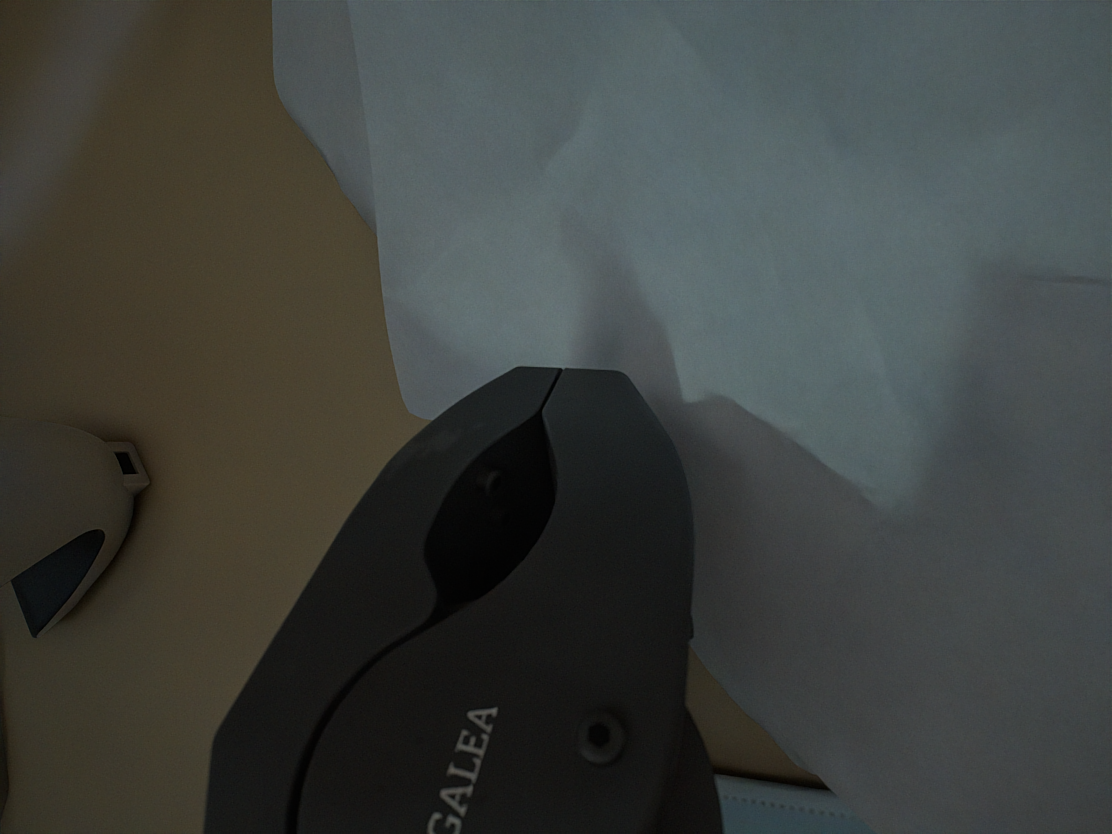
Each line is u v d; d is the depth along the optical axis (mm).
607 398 134
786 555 143
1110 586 91
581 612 88
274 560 246
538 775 72
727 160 119
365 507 109
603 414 128
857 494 123
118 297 284
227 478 257
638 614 86
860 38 84
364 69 156
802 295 119
